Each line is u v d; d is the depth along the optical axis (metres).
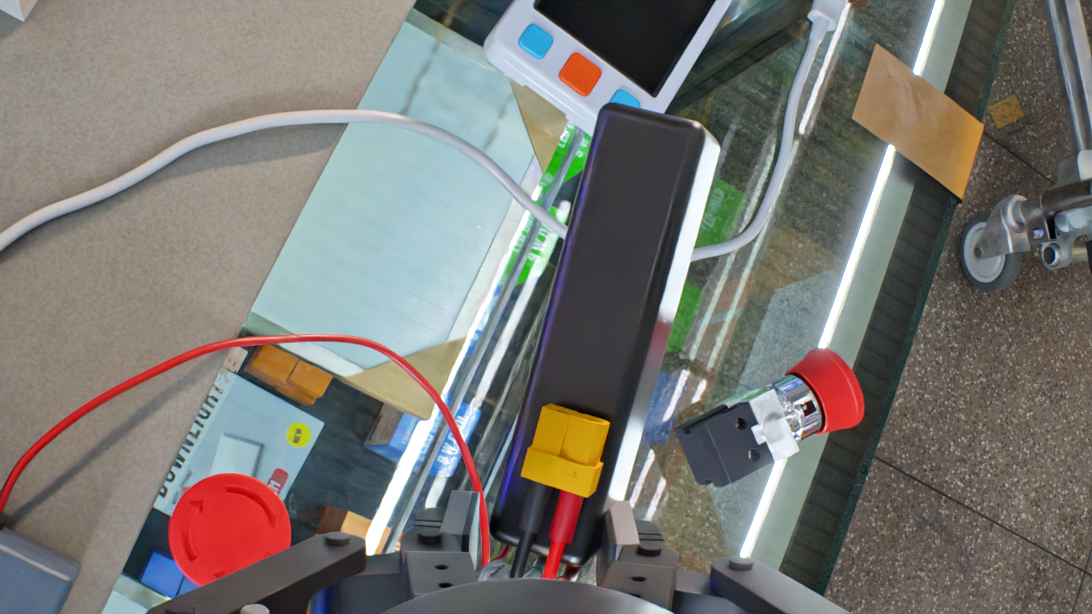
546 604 0.133
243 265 0.428
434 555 0.206
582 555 0.253
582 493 0.240
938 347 1.725
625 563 0.208
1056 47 1.581
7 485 0.369
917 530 1.669
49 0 0.414
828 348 0.502
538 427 0.243
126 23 0.424
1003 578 1.717
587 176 0.249
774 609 0.203
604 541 0.254
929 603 1.661
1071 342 1.828
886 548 1.646
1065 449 1.794
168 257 0.419
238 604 0.188
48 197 0.406
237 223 0.430
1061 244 1.597
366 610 0.222
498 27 0.476
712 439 0.475
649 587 0.196
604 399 0.250
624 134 0.246
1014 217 1.634
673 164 0.243
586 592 0.138
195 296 0.421
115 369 0.407
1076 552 1.778
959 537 1.695
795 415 0.488
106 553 0.397
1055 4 1.582
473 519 0.250
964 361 1.740
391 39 0.461
